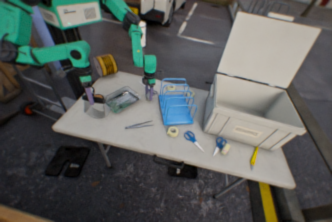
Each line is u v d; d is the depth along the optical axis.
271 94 0.873
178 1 4.440
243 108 0.993
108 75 1.067
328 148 1.194
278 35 0.745
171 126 0.820
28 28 0.618
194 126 0.841
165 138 0.761
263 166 0.722
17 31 0.578
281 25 0.727
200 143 0.767
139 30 0.824
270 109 0.920
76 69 0.591
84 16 0.780
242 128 0.722
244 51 0.800
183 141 0.762
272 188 1.380
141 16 3.438
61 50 0.602
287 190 1.304
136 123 0.803
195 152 0.727
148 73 0.800
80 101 0.860
